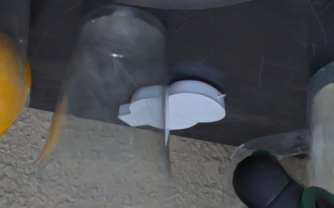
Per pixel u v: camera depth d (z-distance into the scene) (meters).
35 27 0.483
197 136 0.617
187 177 0.657
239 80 0.525
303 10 0.439
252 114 0.572
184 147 0.667
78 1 0.452
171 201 0.645
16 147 0.628
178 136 0.669
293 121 0.576
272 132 0.598
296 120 0.574
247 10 0.445
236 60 0.500
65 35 0.490
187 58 0.503
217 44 0.484
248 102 0.554
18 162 0.623
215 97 0.531
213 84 0.533
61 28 0.482
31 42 0.501
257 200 0.170
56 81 0.550
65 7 0.459
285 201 0.168
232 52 0.491
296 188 0.169
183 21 0.462
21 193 0.615
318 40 0.468
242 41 0.477
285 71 0.507
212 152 0.672
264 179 0.169
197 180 0.659
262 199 0.169
